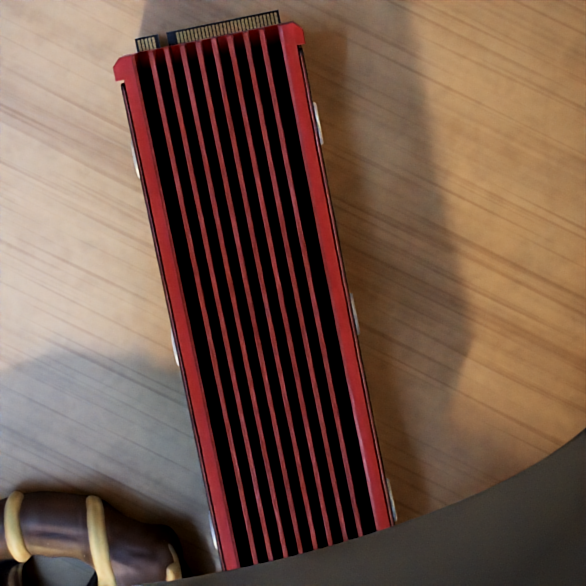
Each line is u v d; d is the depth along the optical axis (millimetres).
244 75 187
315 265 191
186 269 193
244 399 194
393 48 192
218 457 192
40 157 197
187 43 186
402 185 195
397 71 192
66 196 198
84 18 194
